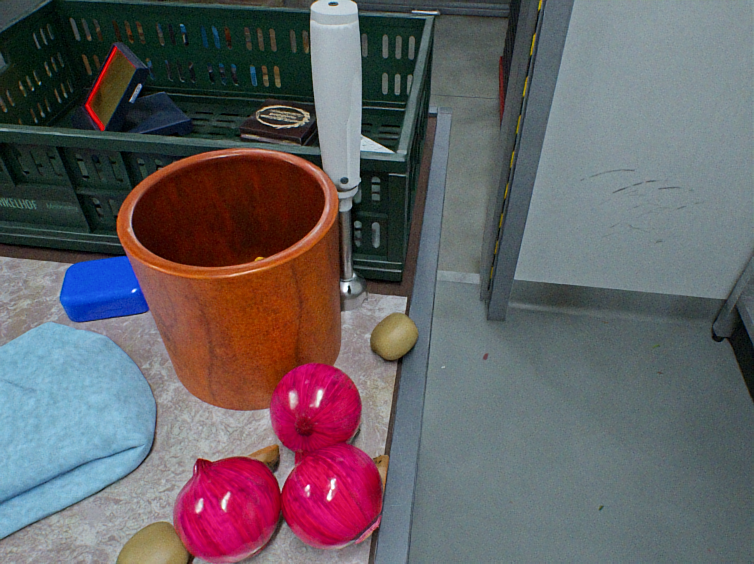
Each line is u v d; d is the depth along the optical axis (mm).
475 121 2789
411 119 628
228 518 410
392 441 529
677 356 1746
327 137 516
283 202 588
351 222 643
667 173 1521
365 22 867
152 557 423
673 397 1639
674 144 1466
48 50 912
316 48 466
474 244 2125
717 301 1779
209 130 929
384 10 3864
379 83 928
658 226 1633
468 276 1999
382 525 473
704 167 1496
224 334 481
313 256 471
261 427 545
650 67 1349
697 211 1584
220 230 607
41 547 466
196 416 554
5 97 834
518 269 1808
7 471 480
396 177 584
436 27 3666
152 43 936
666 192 1559
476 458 1502
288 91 959
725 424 1575
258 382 530
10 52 835
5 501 488
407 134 604
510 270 1703
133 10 904
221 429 544
